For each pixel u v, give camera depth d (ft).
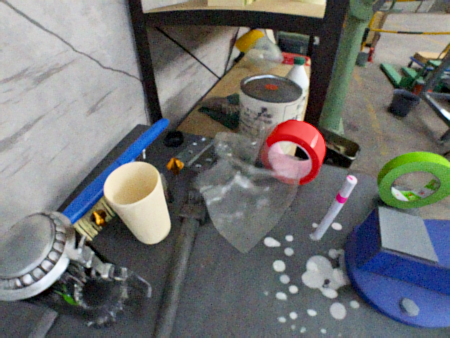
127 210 0.843
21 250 0.495
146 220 0.929
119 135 1.747
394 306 0.768
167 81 2.185
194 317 0.865
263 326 0.822
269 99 1.665
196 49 2.545
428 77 7.440
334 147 5.139
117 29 1.353
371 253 0.786
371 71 10.295
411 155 0.975
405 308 0.740
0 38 0.778
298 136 1.122
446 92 8.474
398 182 4.689
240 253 1.074
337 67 5.002
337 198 0.868
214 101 2.822
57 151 1.215
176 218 1.232
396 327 0.760
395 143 5.774
